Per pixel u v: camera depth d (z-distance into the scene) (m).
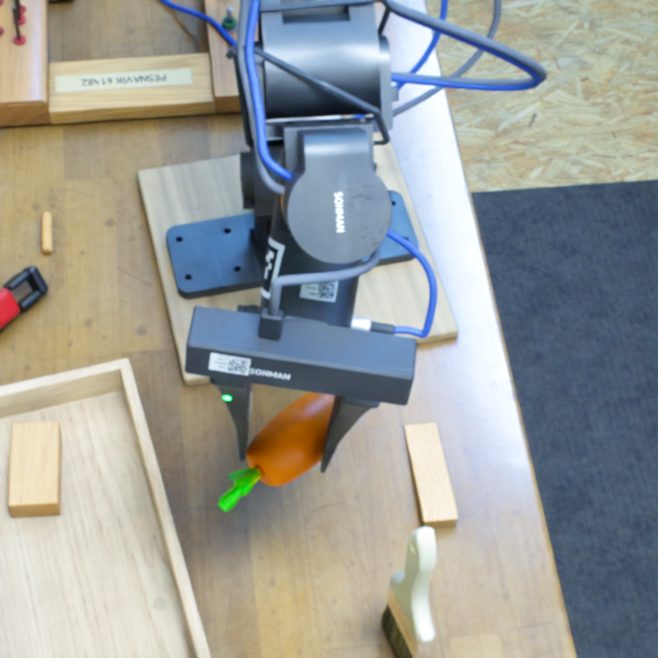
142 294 1.238
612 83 2.663
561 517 2.149
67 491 1.125
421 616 0.979
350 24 0.879
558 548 2.121
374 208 0.826
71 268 1.251
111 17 1.425
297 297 0.898
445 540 1.115
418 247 1.249
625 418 2.251
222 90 1.340
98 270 1.251
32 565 1.088
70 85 1.345
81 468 1.136
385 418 1.175
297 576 1.094
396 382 0.827
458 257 1.270
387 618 1.052
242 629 1.069
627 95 2.647
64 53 1.396
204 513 1.122
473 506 1.132
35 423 1.135
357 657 1.059
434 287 0.917
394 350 0.834
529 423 2.240
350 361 0.825
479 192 2.500
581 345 2.326
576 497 2.170
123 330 1.216
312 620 1.075
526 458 1.158
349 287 0.908
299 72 0.868
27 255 1.257
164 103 1.337
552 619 1.081
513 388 1.196
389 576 1.097
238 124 1.351
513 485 1.144
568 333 2.338
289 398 1.183
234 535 1.112
